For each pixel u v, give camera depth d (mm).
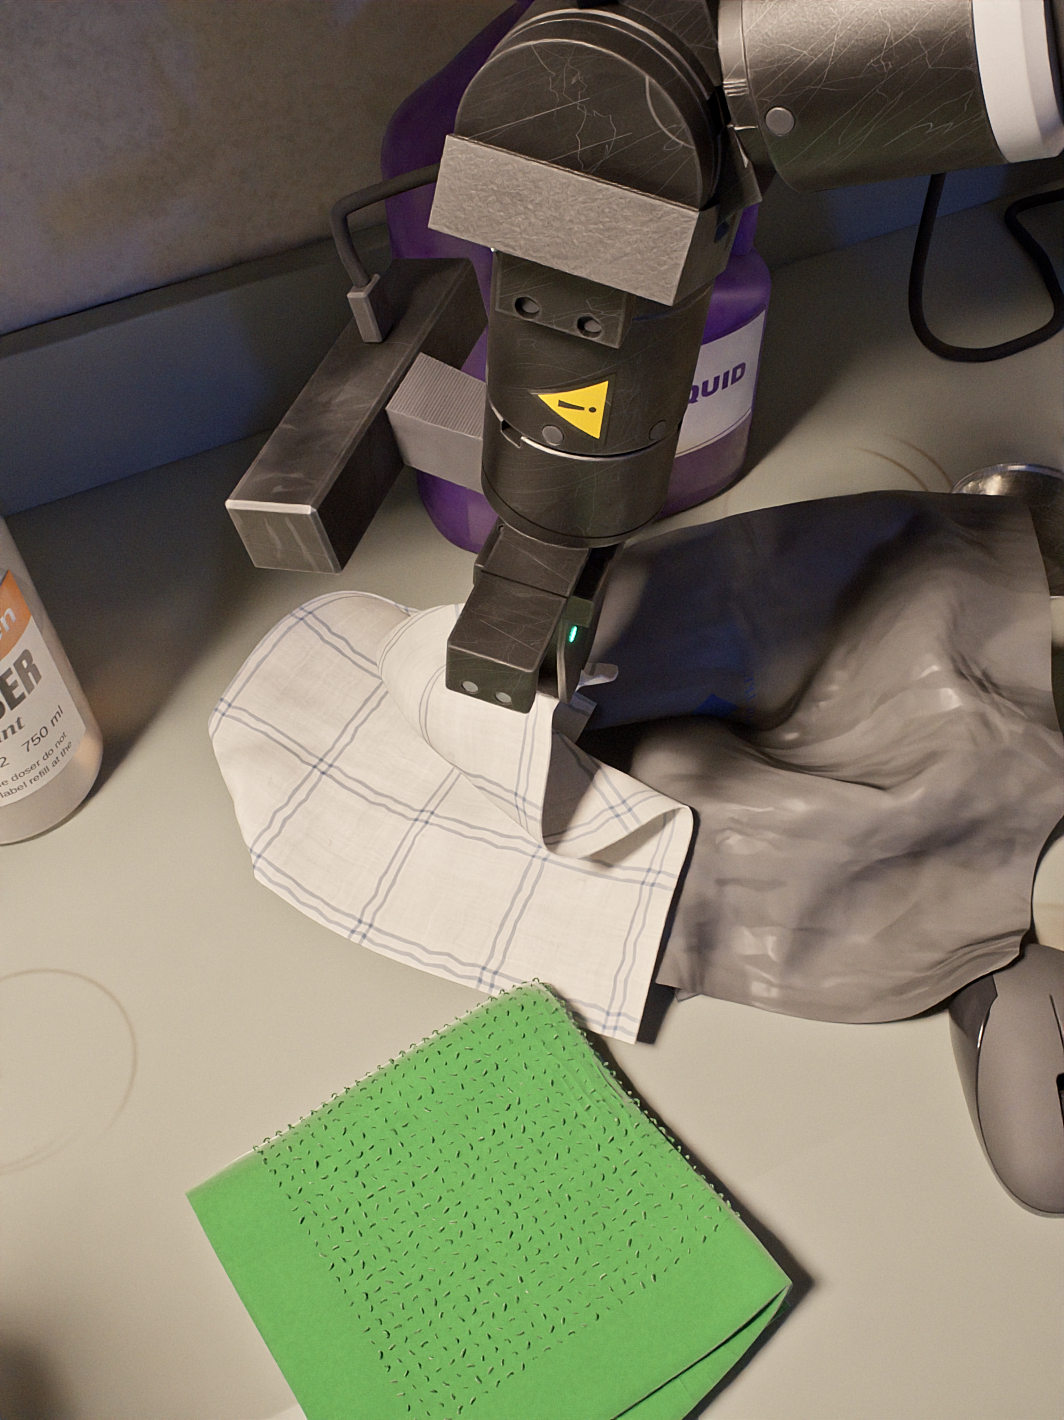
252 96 595
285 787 578
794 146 285
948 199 807
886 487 686
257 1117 503
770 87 277
